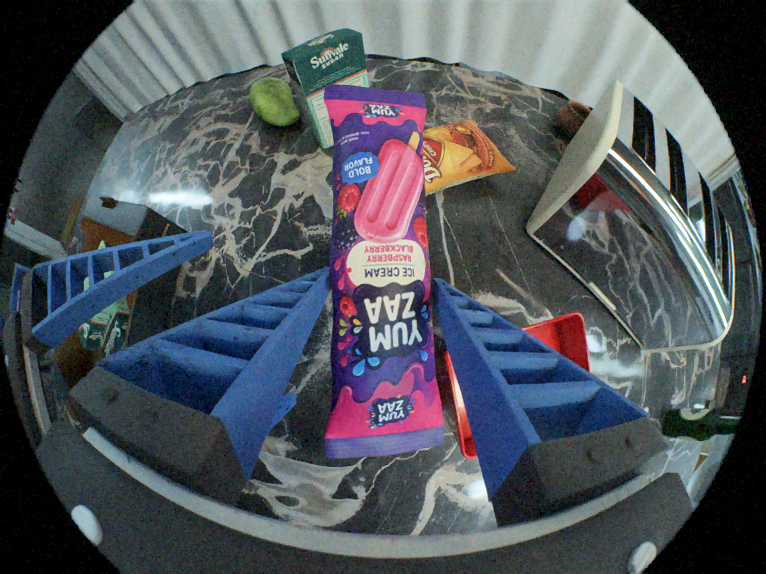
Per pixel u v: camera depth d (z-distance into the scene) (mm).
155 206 399
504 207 352
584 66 289
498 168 319
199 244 99
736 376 302
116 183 437
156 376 52
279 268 355
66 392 225
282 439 314
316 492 297
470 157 303
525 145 371
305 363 331
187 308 355
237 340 65
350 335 114
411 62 423
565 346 221
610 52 212
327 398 321
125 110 472
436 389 127
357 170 116
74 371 305
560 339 227
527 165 363
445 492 288
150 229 281
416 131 128
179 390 54
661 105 242
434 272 341
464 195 358
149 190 411
